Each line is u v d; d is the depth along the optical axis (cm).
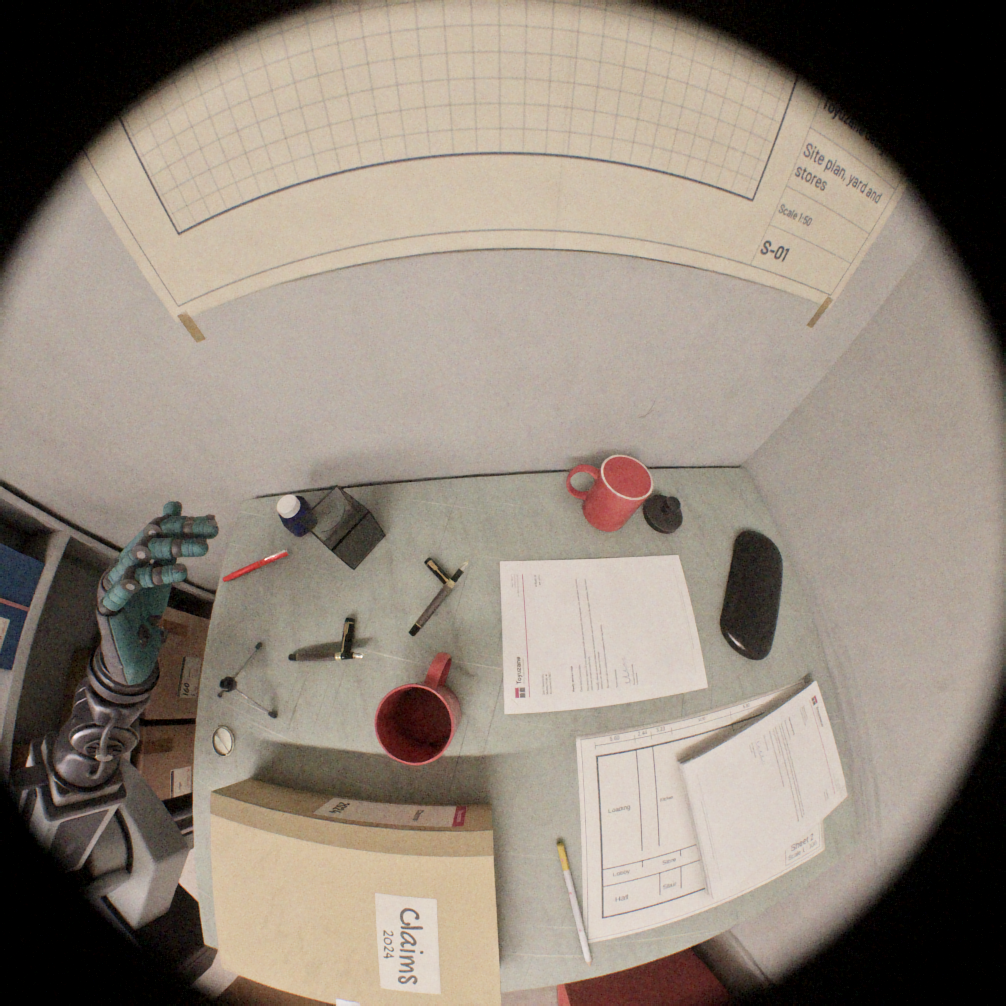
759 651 33.9
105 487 41.2
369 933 15.8
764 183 13.5
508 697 34.8
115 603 12.6
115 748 14.2
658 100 10.1
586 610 40.1
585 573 42.7
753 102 8.0
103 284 14.9
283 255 19.6
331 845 20.5
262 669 35.7
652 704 33.8
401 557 44.4
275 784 28.2
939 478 17.4
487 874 19.8
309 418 38.3
